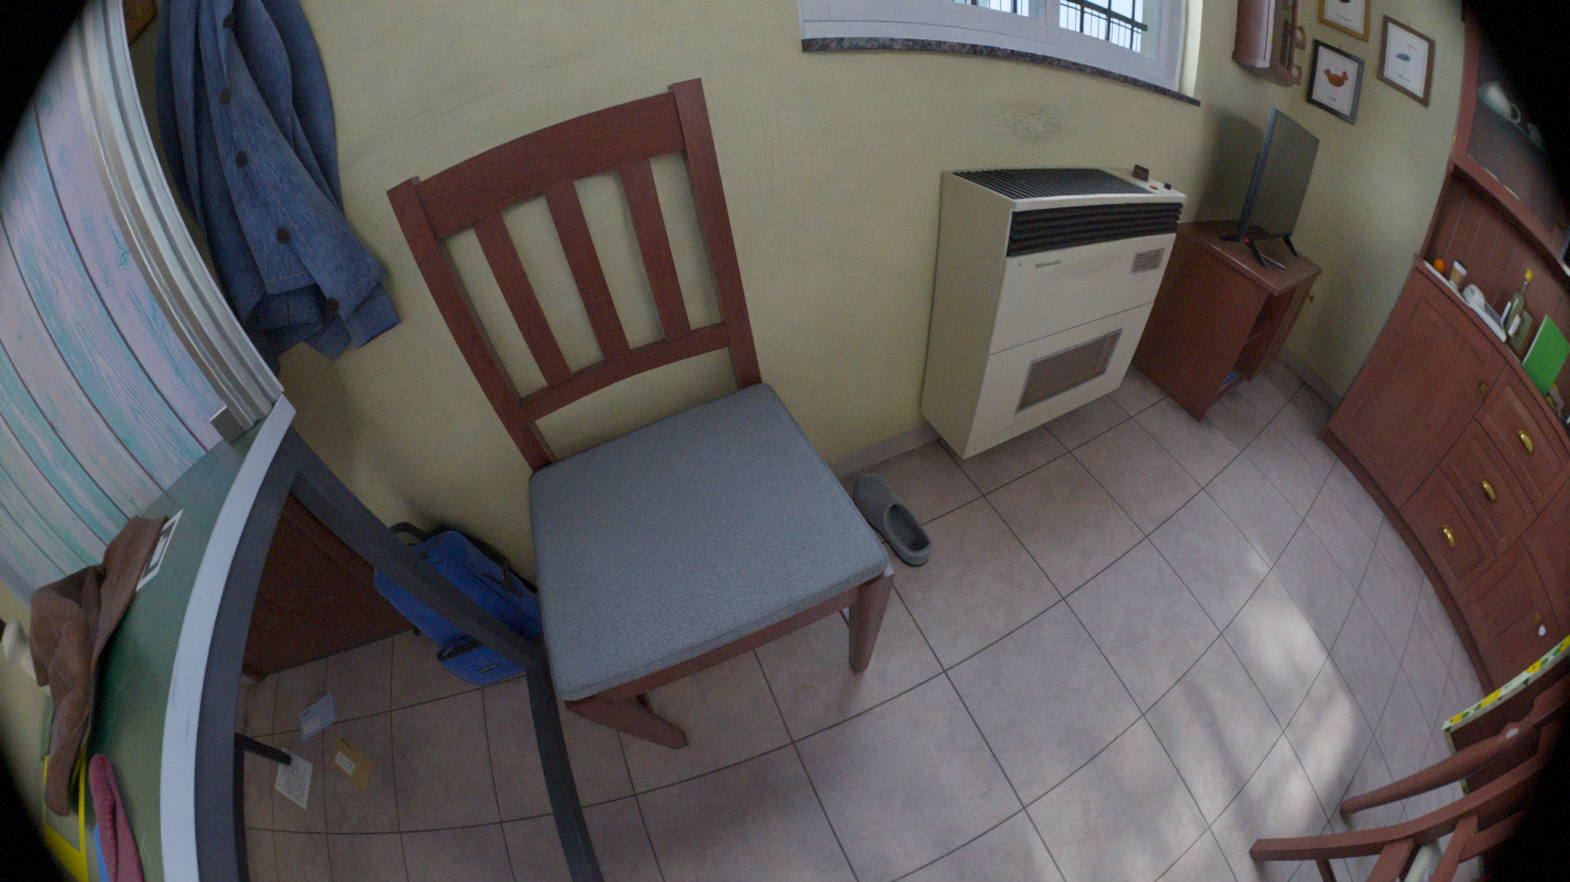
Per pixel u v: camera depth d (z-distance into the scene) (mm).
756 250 705
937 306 899
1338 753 412
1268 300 973
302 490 320
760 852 648
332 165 334
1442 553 433
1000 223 632
